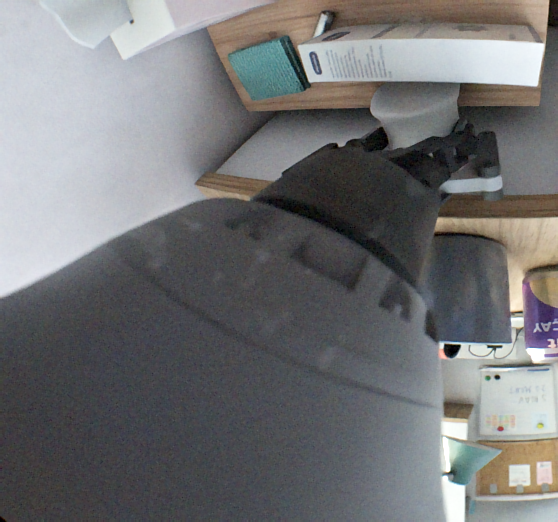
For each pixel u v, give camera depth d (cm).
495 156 13.8
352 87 24.6
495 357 61.4
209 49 20.3
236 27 19.0
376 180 8.9
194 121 19.2
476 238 18.5
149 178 13.0
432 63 16.7
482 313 13.3
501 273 17.1
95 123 7.9
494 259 17.6
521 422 57.5
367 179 8.6
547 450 43.6
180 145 17.2
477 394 71.3
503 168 22.8
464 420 47.1
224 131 23.7
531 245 20.5
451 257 16.7
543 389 72.4
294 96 25.2
